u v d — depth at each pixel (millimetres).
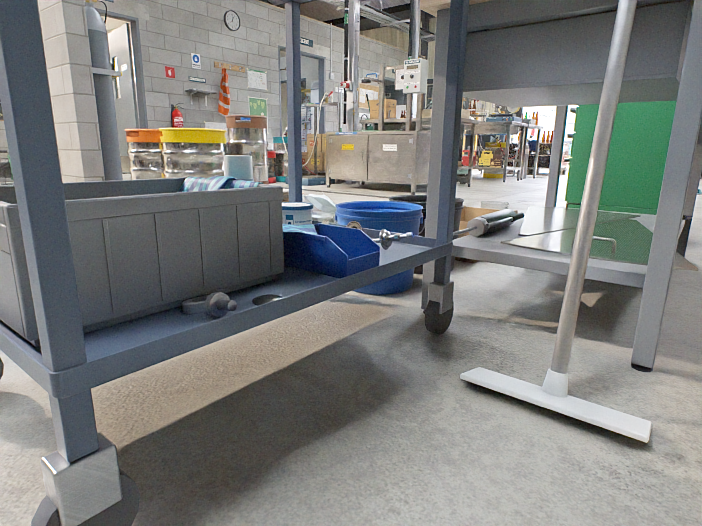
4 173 4726
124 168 7240
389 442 688
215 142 2636
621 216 1695
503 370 920
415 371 910
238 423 730
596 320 1202
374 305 1291
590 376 900
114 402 784
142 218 596
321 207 2902
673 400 817
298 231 869
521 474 624
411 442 689
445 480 611
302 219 1141
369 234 1206
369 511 556
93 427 456
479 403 798
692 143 807
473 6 1007
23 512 547
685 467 643
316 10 13408
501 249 1116
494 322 1177
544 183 6424
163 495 577
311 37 8667
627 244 1175
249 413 758
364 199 4021
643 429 689
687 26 854
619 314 1249
